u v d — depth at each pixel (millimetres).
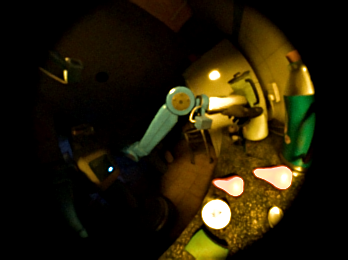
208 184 617
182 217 294
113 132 2871
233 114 126
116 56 661
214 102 140
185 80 586
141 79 1856
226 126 488
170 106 158
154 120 192
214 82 415
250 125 186
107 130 2662
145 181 1213
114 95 1730
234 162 185
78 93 596
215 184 144
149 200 494
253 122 170
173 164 1550
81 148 193
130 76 1455
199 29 279
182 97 142
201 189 596
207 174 796
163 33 587
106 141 2485
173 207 447
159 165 1338
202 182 703
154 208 369
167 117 179
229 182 103
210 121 82
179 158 1703
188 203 464
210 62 344
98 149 313
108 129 2713
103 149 356
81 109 968
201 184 678
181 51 1251
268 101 150
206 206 80
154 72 1829
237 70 239
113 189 315
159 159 1419
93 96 1069
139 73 1544
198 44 846
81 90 624
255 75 173
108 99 1672
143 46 762
